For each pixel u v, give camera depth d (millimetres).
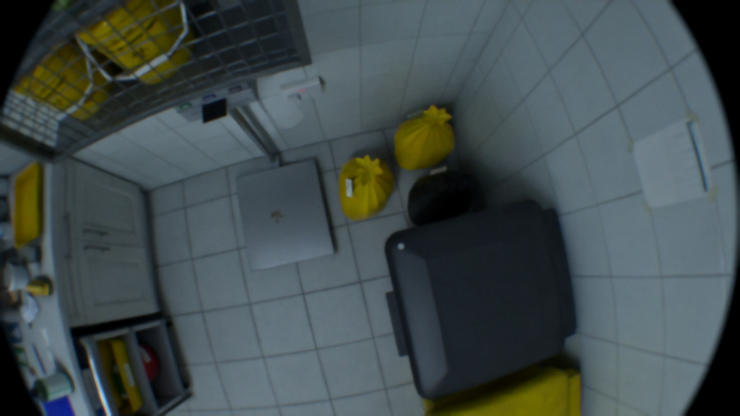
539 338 803
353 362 1642
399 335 843
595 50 571
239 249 1721
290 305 1682
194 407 1590
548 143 913
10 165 813
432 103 1595
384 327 1668
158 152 1344
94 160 1161
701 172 361
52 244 829
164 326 1513
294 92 1158
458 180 1371
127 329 1195
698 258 392
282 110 1338
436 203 1473
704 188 359
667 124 427
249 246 1643
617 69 524
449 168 1780
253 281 1698
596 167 708
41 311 786
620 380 656
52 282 803
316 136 1708
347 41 974
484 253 836
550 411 769
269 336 1659
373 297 1689
